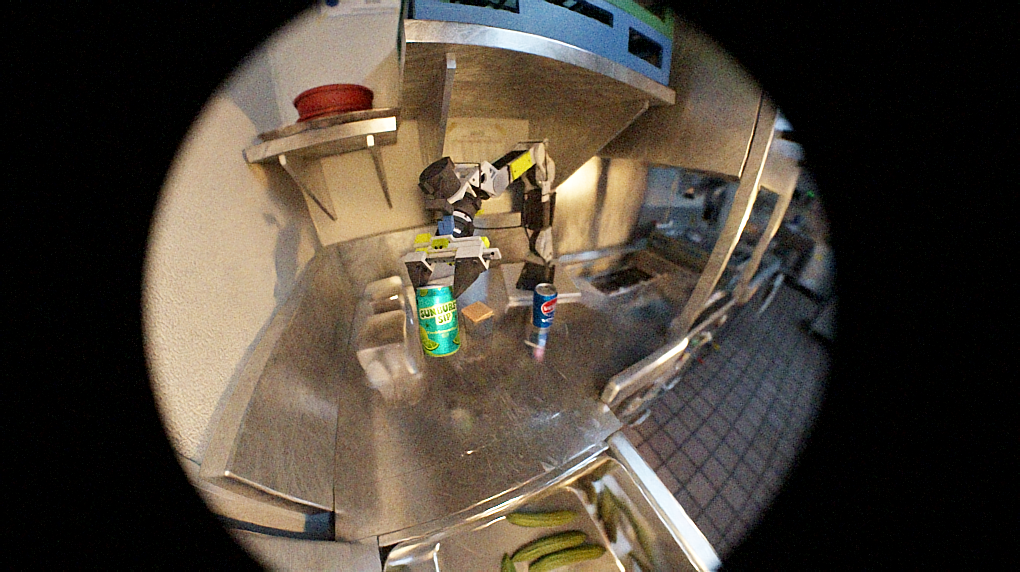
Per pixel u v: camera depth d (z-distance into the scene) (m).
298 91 0.398
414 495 0.286
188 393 0.143
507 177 0.437
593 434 0.359
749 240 1.710
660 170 1.049
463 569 0.347
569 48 0.215
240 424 0.165
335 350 0.479
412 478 0.309
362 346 0.432
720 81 0.230
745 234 1.717
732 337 1.569
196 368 0.162
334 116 0.329
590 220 0.980
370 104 0.405
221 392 0.191
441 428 0.386
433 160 0.448
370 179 0.627
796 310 1.782
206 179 0.197
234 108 0.234
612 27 0.211
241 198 0.283
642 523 0.262
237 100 0.237
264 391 0.218
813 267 1.835
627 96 0.329
